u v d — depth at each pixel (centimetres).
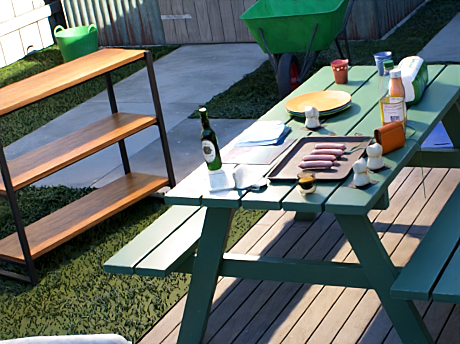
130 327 397.6
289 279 346.6
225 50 805.5
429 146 532.8
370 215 467.0
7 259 446.9
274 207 313.8
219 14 815.2
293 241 451.8
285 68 609.7
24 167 449.3
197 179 339.3
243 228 472.7
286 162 342.8
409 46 736.7
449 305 379.8
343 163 334.6
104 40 876.3
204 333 372.7
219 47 817.8
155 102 488.6
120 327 396.6
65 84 443.2
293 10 690.6
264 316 391.3
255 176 331.3
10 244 456.6
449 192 479.5
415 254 329.0
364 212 301.1
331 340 367.9
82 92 743.9
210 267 353.7
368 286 334.3
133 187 503.5
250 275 352.8
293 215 479.1
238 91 683.9
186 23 831.6
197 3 819.1
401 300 326.8
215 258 351.0
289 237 456.4
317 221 468.7
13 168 450.1
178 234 370.3
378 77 423.8
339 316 383.4
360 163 311.4
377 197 310.0
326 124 375.3
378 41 760.4
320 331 374.9
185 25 832.9
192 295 363.0
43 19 889.6
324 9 684.7
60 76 456.3
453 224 346.4
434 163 426.4
